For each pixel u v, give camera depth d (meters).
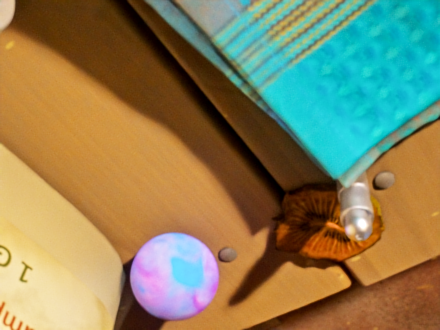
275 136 0.204
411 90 0.174
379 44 0.167
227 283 0.252
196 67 0.190
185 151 0.211
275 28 0.163
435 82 0.170
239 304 0.260
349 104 0.177
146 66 0.191
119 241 0.241
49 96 0.200
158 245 0.216
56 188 0.226
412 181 0.212
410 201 0.217
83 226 0.223
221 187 0.219
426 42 0.165
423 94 0.172
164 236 0.222
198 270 0.212
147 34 0.186
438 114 0.179
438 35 0.163
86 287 0.207
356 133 0.180
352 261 0.239
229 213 0.227
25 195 0.204
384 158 0.206
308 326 0.451
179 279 0.208
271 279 0.249
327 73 0.171
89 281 0.211
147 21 0.182
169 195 0.224
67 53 0.190
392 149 0.204
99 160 0.216
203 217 0.229
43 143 0.213
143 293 0.211
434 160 0.205
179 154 0.212
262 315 0.264
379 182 0.211
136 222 0.234
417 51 0.167
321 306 0.435
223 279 0.251
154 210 0.229
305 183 0.216
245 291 0.254
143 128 0.206
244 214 0.227
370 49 0.167
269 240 0.234
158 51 0.189
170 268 0.209
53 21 0.183
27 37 0.187
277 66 0.169
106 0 0.178
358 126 0.180
